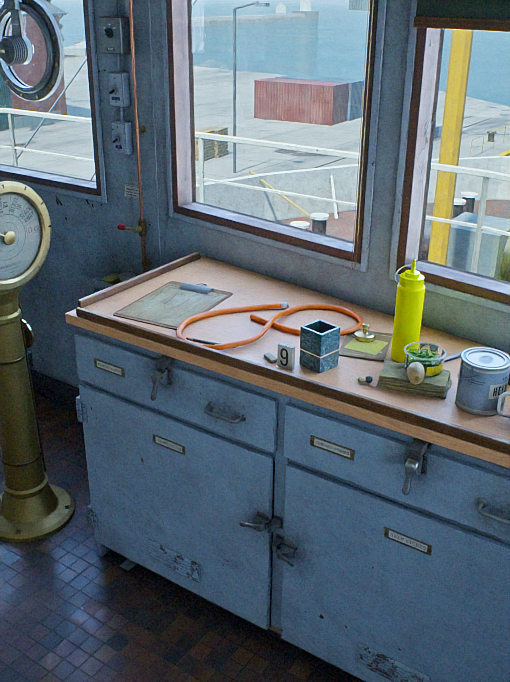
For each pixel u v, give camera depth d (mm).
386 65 1956
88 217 2988
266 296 2313
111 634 2240
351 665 2009
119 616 2306
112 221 2919
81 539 2631
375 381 1813
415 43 1874
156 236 2815
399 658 1899
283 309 2219
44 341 3437
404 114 1955
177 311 2184
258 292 2343
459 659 1787
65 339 3343
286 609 2079
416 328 1863
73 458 3090
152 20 2484
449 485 1632
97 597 2378
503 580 1638
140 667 2130
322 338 1807
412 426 1631
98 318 2101
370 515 1789
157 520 2271
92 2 2595
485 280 2007
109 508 2393
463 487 1614
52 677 2093
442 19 1777
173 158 2613
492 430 1613
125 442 2227
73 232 3069
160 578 2461
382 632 1901
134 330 2034
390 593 1839
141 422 2152
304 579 1995
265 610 2131
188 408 2019
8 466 2603
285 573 2029
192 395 1993
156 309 2197
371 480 1750
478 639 1734
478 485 1591
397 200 2050
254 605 2151
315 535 1915
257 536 2041
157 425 2117
